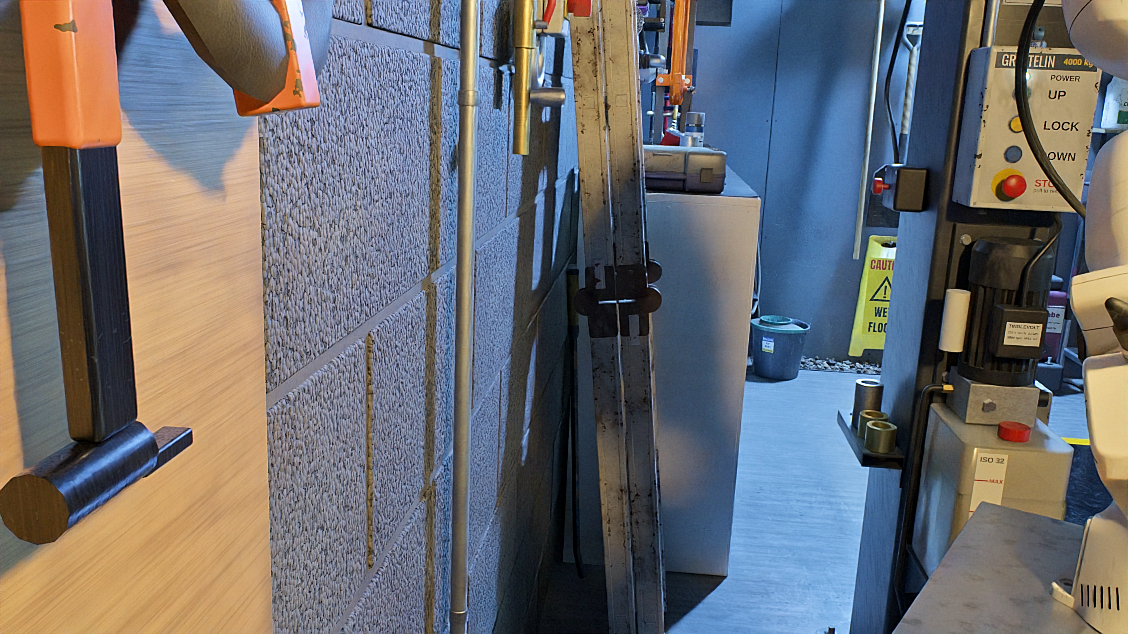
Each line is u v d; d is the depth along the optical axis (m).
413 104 0.877
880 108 4.788
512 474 1.729
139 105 0.379
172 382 0.420
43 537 0.277
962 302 1.742
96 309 0.291
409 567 0.977
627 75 1.867
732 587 2.660
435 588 1.120
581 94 1.884
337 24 0.675
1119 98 4.522
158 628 0.421
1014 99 1.667
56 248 0.284
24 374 0.319
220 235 0.457
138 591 0.402
